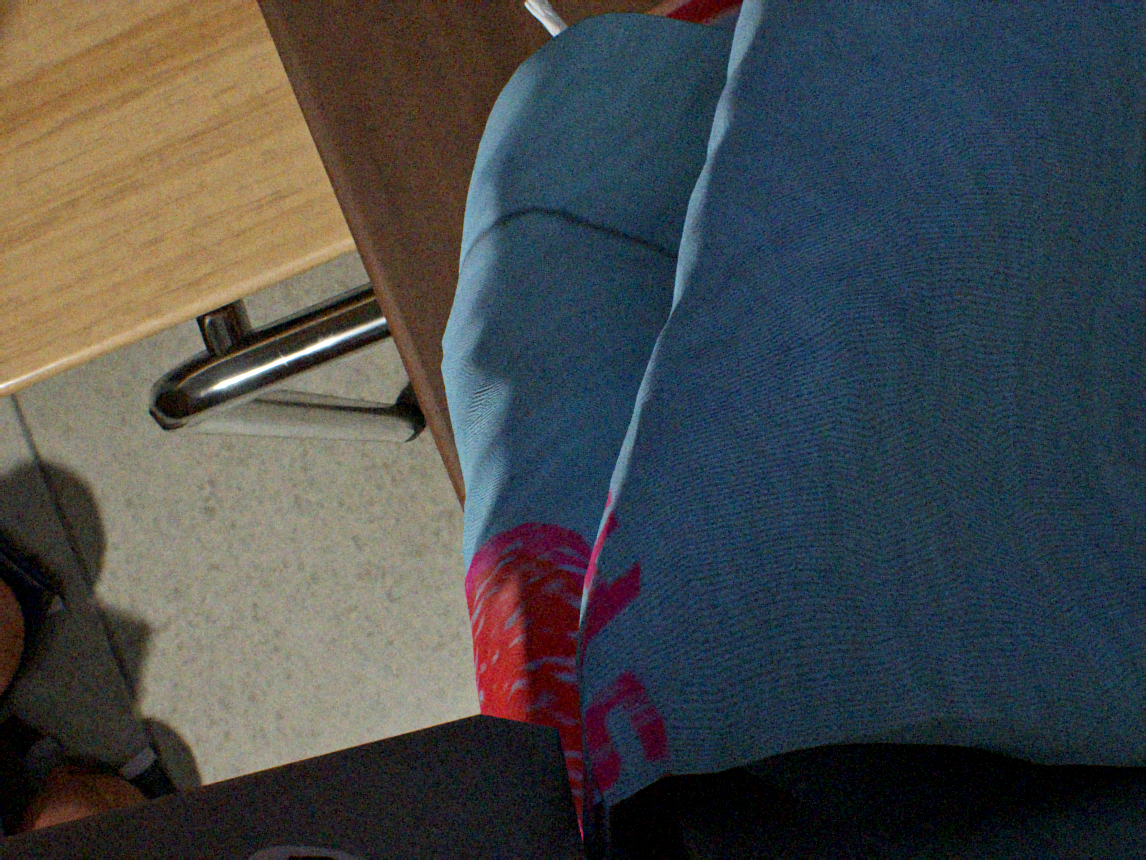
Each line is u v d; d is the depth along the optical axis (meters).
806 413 0.135
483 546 0.184
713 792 0.119
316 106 0.339
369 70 0.335
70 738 1.269
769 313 0.143
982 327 0.151
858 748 0.159
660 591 0.122
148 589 1.241
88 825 0.095
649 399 0.139
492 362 0.223
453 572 1.176
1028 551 0.148
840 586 0.129
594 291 0.229
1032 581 0.145
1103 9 0.176
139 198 0.702
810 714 0.122
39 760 1.256
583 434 0.192
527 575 0.169
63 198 0.711
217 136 0.690
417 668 1.190
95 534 1.249
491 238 0.254
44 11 0.706
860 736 0.124
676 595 0.122
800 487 0.130
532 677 0.153
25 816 1.208
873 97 0.163
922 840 0.146
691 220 0.158
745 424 0.134
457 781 0.112
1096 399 0.170
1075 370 0.165
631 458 0.133
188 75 0.691
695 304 0.145
